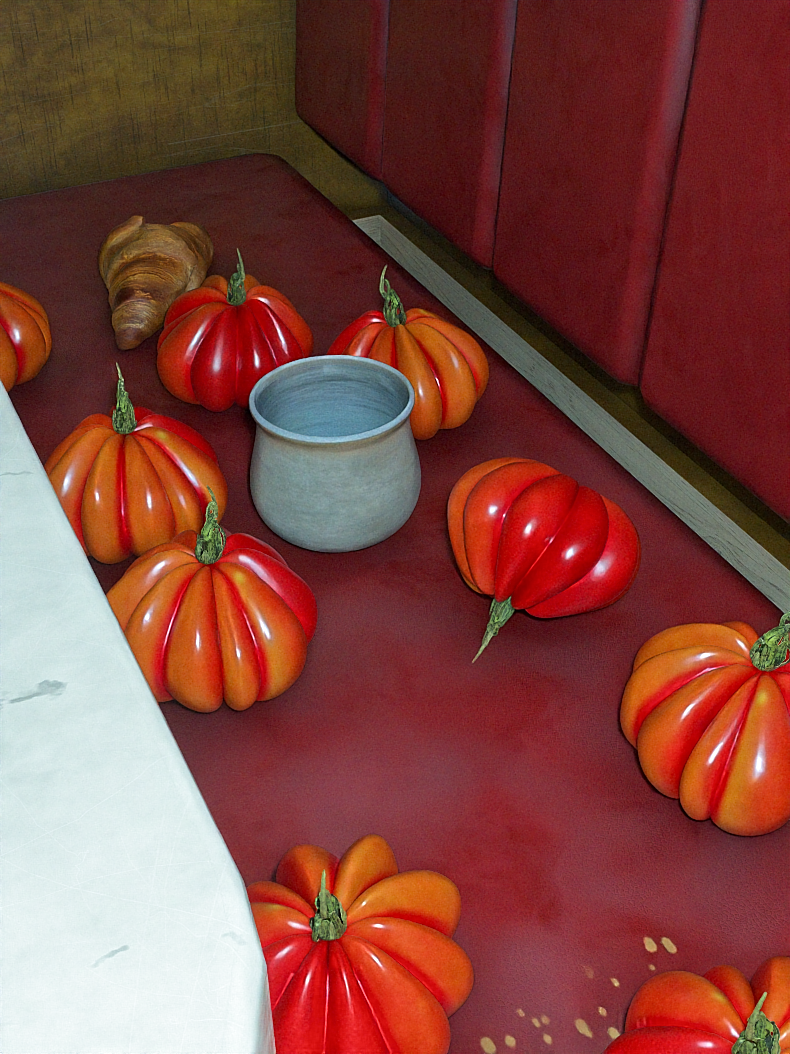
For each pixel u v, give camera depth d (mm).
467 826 571
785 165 645
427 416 768
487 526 626
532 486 624
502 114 886
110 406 845
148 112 1147
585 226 810
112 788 207
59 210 1086
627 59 739
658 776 555
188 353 808
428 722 620
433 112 953
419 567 712
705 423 743
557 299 855
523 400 845
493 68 873
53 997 177
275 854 560
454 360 772
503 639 666
